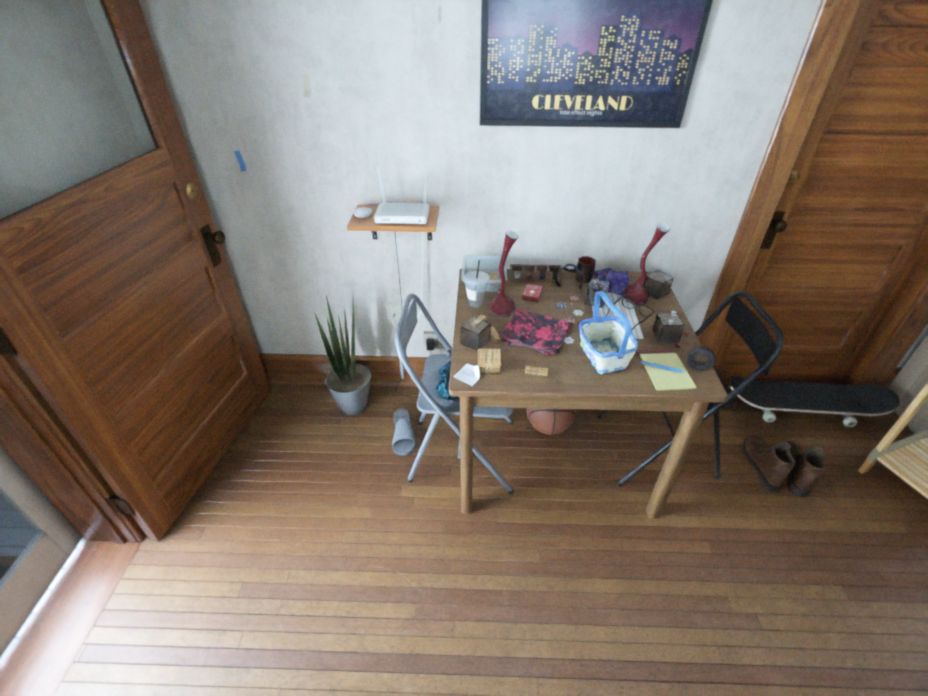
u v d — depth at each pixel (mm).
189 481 2126
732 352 2647
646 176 1995
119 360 1714
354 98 1843
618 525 2081
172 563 1940
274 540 2017
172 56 1773
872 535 2051
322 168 2010
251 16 1691
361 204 2101
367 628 1761
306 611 1804
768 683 1638
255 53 1760
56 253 1452
